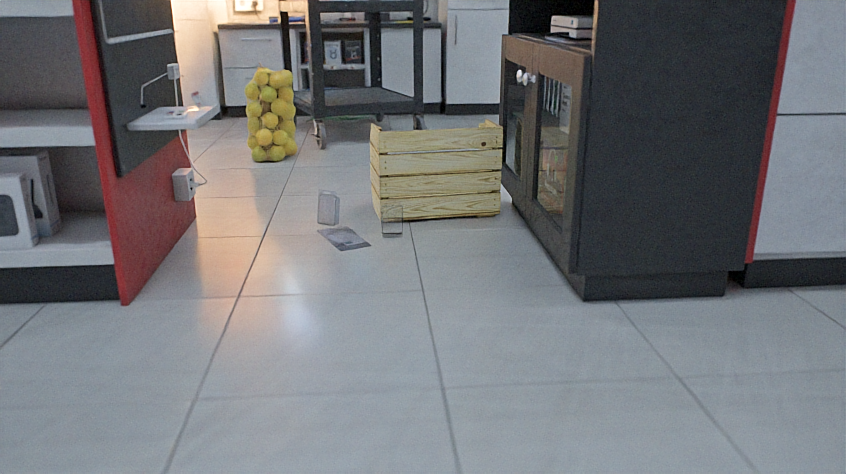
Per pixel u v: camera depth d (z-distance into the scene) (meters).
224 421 1.178
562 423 1.167
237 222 2.224
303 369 1.341
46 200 1.654
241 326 1.518
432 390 1.267
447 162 2.168
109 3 1.522
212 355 1.396
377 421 1.175
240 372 1.331
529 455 1.086
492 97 4.152
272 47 4.016
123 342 1.450
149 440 1.127
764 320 1.535
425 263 1.873
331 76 4.528
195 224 2.207
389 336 1.470
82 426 1.165
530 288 1.709
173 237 2.003
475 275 1.791
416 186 2.173
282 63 3.755
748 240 1.601
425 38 4.066
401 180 2.156
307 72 4.508
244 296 1.673
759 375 1.312
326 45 4.111
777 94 1.491
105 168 1.510
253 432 1.147
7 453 1.096
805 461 1.069
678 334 1.474
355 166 2.958
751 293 1.674
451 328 1.505
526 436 1.133
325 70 4.512
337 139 3.526
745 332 1.481
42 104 1.780
